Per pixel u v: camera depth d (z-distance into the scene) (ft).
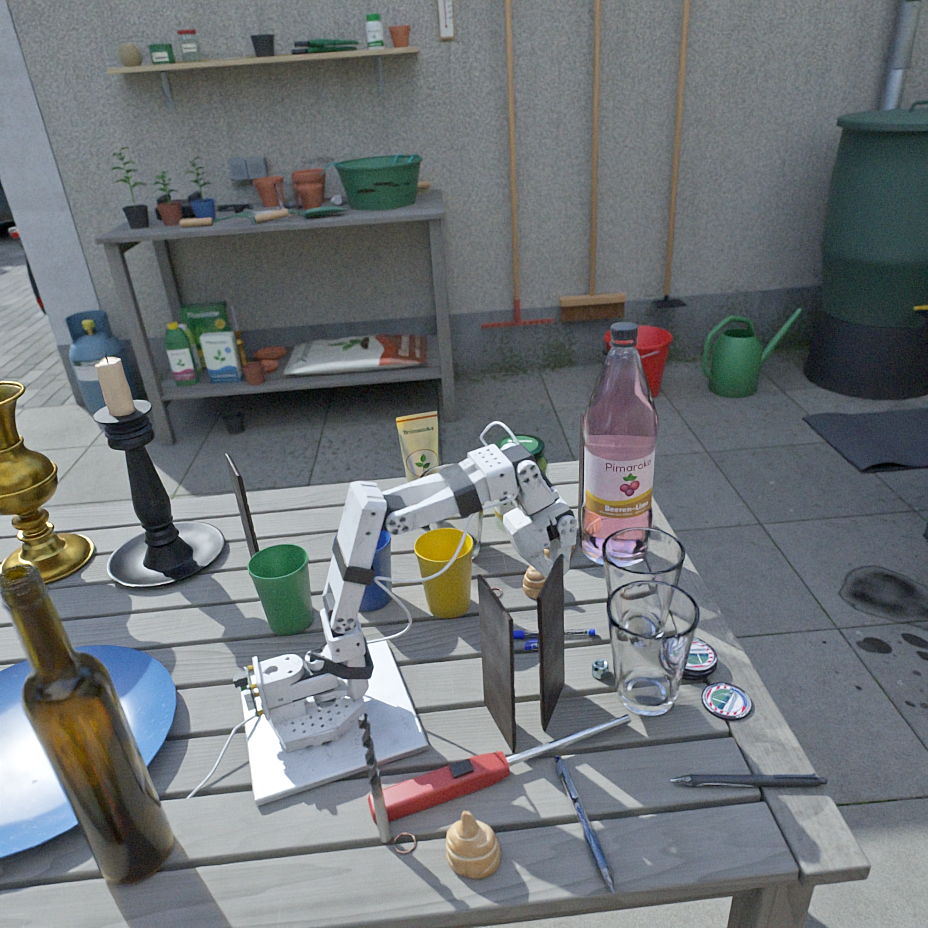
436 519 2.317
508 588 3.204
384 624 3.075
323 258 11.046
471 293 11.425
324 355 10.390
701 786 2.293
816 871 2.039
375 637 2.983
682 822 2.191
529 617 3.030
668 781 2.316
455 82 10.037
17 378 13.151
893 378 10.061
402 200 9.452
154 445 10.380
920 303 9.574
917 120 8.631
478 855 2.044
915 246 9.163
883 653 6.049
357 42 9.364
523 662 2.808
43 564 3.468
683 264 11.398
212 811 2.324
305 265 11.080
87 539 3.721
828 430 9.383
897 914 4.269
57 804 2.370
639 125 10.424
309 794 2.356
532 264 11.266
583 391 11.093
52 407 11.850
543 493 2.416
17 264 21.750
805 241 11.337
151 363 9.798
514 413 10.559
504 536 3.552
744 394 10.511
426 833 2.218
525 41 9.854
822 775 5.100
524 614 3.049
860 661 6.002
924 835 4.675
